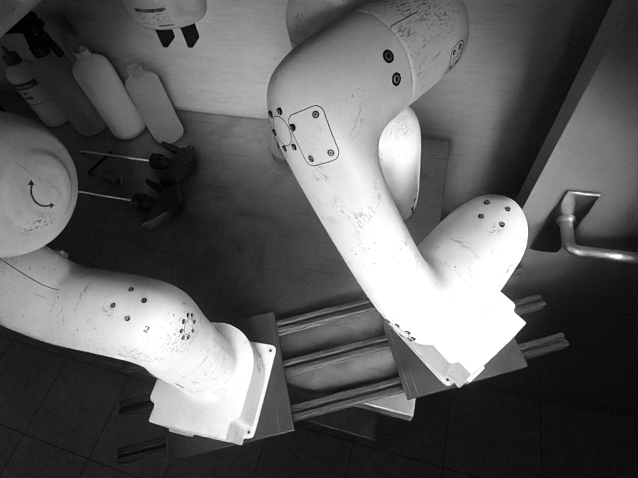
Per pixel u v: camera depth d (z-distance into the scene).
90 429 1.439
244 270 0.710
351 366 0.598
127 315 0.339
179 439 0.540
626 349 0.874
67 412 1.481
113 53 0.890
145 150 0.914
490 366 0.553
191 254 0.740
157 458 1.365
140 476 1.338
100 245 0.773
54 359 1.605
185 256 0.739
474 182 0.928
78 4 0.803
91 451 1.396
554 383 1.167
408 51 0.256
